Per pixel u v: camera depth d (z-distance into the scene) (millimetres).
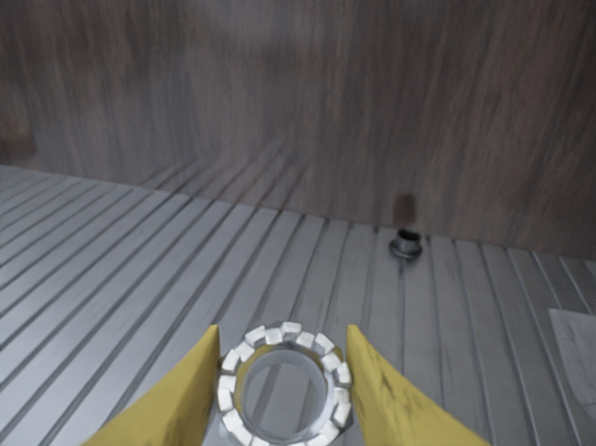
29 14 626
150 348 418
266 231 644
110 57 632
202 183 719
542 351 447
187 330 444
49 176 802
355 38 527
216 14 555
